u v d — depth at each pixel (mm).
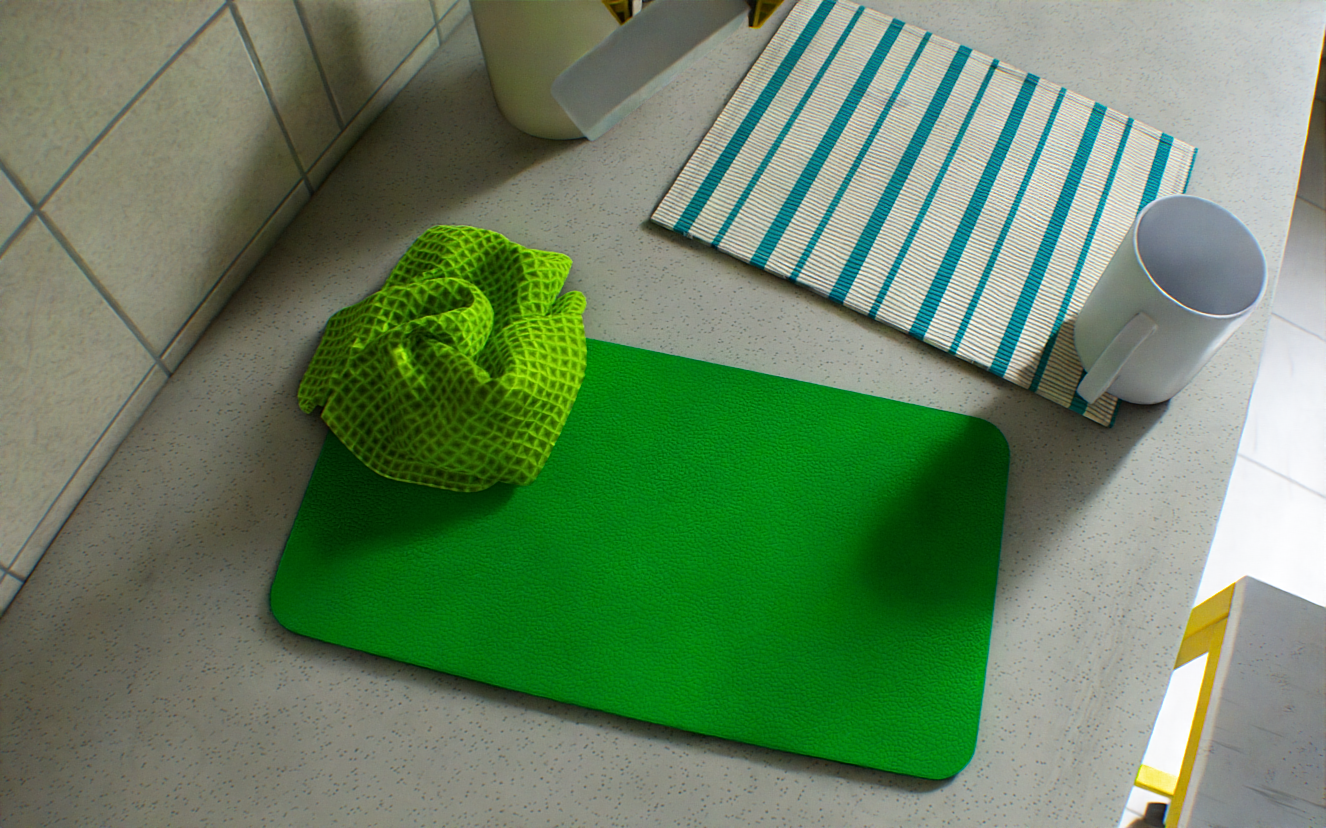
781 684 531
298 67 596
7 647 534
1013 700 532
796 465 583
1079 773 515
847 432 592
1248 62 737
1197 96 718
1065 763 518
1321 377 1647
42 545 558
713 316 629
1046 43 735
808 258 642
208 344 618
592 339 616
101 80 459
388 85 693
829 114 693
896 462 585
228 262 619
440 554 559
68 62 435
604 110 442
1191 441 597
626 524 568
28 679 526
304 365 612
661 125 692
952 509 573
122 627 541
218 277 616
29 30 406
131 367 574
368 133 688
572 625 543
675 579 555
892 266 641
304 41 589
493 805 508
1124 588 559
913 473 582
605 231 654
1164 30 748
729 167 671
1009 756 520
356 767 514
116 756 511
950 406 605
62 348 513
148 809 500
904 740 519
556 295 619
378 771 513
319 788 509
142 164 512
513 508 571
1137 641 546
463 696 531
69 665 531
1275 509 1543
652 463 583
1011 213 660
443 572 555
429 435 550
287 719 523
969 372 615
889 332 626
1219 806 633
